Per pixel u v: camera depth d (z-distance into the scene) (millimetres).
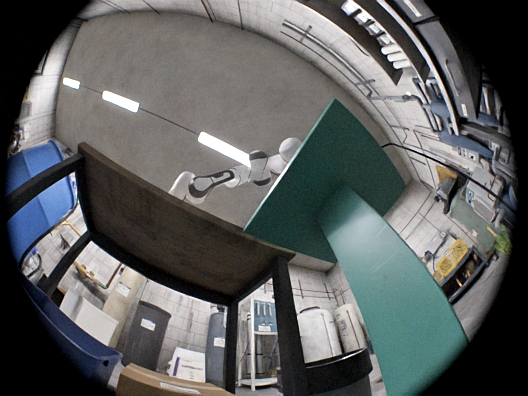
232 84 1921
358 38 610
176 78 1766
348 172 277
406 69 629
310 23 851
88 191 347
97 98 1552
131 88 1681
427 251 1699
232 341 443
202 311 1826
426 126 1014
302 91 1997
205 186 639
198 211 424
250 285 558
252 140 2376
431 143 1145
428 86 518
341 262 201
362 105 1977
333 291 3318
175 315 1529
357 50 887
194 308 1800
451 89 171
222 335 1375
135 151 2291
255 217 320
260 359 1339
